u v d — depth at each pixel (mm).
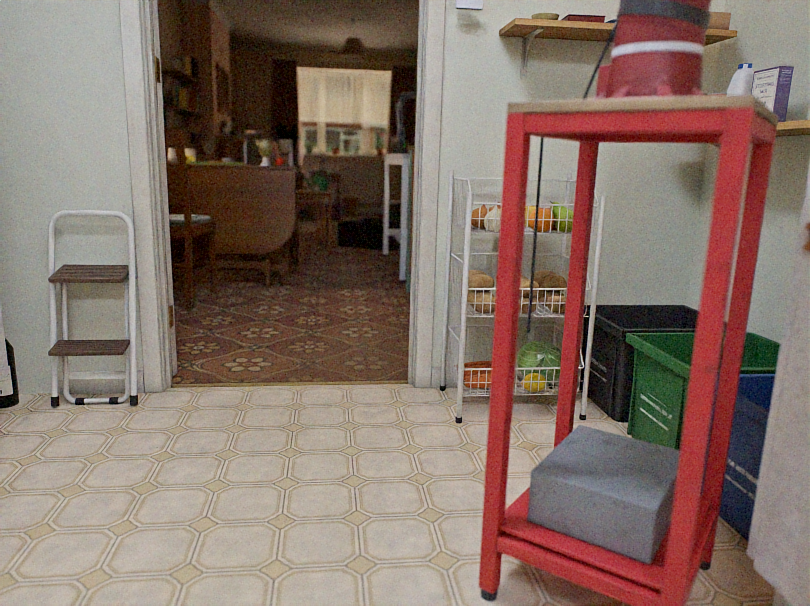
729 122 797
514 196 979
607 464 1138
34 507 1402
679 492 909
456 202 2006
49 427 1813
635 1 944
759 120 871
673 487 1100
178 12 6328
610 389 1979
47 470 1567
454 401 2097
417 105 2039
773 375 1477
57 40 1849
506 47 2007
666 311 2213
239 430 1828
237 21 7456
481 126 2052
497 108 2045
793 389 945
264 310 3291
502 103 2043
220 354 2532
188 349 2586
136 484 1512
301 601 1126
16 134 1891
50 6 1828
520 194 978
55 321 1935
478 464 1660
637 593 972
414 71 9124
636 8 942
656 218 2193
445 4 1946
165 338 2106
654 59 941
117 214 1934
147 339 2058
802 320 927
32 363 2045
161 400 2037
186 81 6310
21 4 1818
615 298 2240
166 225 2129
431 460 1675
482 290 1967
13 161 1906
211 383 2198
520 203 983
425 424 1906
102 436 1765
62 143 1912
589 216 1269
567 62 2040
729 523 1401
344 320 3129
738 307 1131
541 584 1190
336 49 9023
